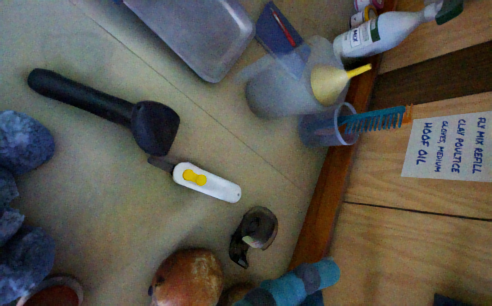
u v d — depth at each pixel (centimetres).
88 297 27.6
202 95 38.8
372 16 67.9
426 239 36.1
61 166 27.0
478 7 54.8
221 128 40.6
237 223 41.2
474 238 32.4
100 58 30.1
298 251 48.4
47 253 22.8
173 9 36.5
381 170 48.0
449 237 34.4
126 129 31.4
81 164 28.1
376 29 55.0
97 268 28.3
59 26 27.8
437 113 46.7
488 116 40.0
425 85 52.4
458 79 47.7
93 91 25.7
